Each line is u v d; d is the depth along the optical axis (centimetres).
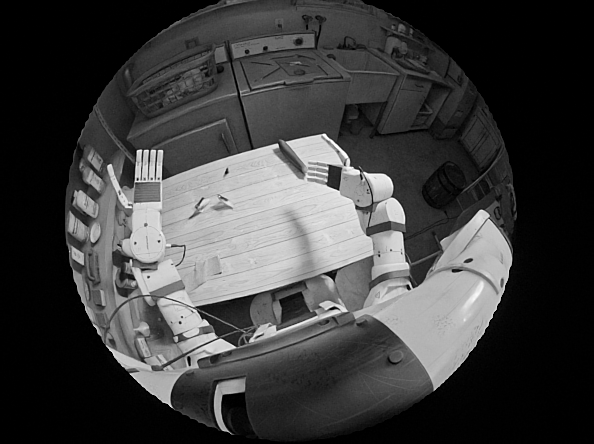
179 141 99.1
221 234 71.1
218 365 8.3
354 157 182.7
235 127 110.4
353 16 95.2
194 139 102.7
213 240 70.1
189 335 29.9
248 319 127.5
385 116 164.9
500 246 9.7
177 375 7.5
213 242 69.8
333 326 9.5
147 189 38.5
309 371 6.1
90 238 53.6
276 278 64.5
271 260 67.1
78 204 43.4
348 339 7.3
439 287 8.0
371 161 180.8
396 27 98.8
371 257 143.9
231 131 112.1
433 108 169.1
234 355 9.6
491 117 115.1
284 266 66.2
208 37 94.0
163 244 33.8
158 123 83.5
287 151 80.9
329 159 84.0
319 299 98.5
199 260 67.1
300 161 78.6
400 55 121.9
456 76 105.9
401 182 171.1
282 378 6.0
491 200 65.4
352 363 5.8
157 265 32.8
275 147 87.2
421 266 138.6
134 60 70.5
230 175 81.6
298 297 83.2
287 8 85.1
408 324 6.8
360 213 47.5
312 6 83.1
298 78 91.4
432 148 191.8
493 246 9.5
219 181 80.5
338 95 106.7
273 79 91.3
